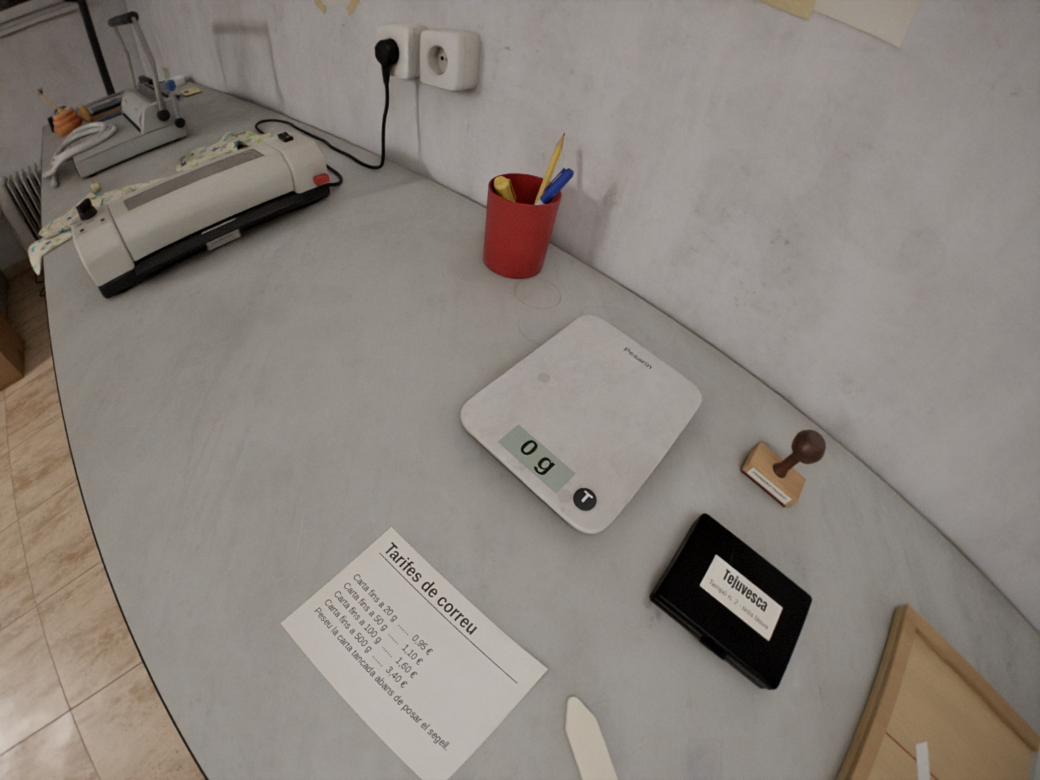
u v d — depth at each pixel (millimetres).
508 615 265
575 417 342
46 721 737
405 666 242
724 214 356
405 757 206
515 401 352
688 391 362
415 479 329
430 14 469
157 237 462
